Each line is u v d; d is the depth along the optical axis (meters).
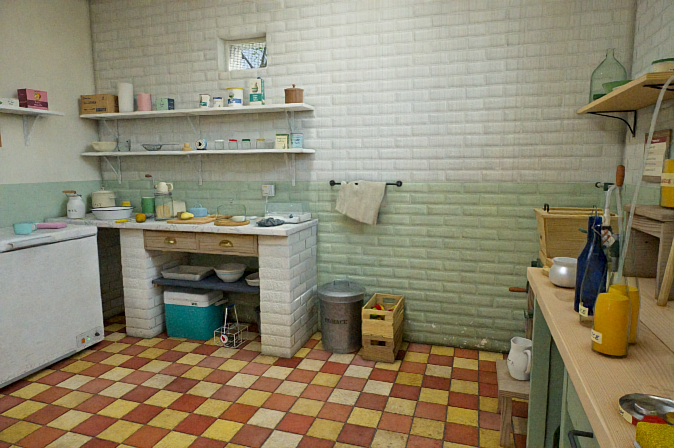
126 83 3.437
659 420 0.659
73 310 2.875
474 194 2.880
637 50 2.436
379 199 2.983
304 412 2.254
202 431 2.099
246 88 3.287
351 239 3.179
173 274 3.208
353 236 3.172
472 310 2.977
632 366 0.856
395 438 2.035
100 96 3.457
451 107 2.854
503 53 2.720
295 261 2.883
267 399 2.387
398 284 3.114
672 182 1.316
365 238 3.145
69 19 3.466
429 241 3.008
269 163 3.303
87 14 3.622
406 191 3.013
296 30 3.112
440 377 2.615
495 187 2.833
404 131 2.966
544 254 2.439
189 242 2.986
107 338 3.238
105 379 2.622
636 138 2.400
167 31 3.431
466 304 2.986
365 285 3.191
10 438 2.053
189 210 3.406
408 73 2.910
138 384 2.554
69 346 2.856
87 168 3.675
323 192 3.202
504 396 1.931
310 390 2.473
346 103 3.064
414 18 2.858
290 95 2.999
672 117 1.963
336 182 3.162
